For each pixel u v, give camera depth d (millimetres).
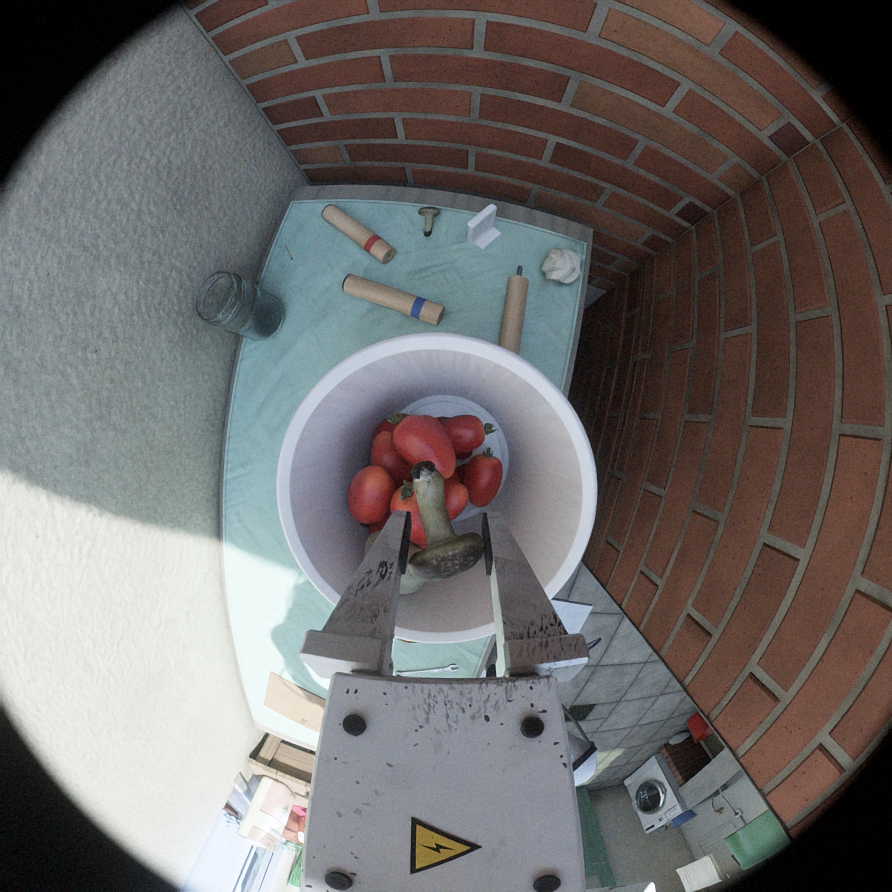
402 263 468
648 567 403
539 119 271
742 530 244
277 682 565
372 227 460
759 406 247
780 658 129
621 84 157
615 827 1080
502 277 470
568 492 272
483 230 445
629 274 633
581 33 97
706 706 184
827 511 134
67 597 141
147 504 326
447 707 62
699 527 319
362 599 105
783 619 148
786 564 169
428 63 189
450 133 337
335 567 279
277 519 518
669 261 451
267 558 527
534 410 283
